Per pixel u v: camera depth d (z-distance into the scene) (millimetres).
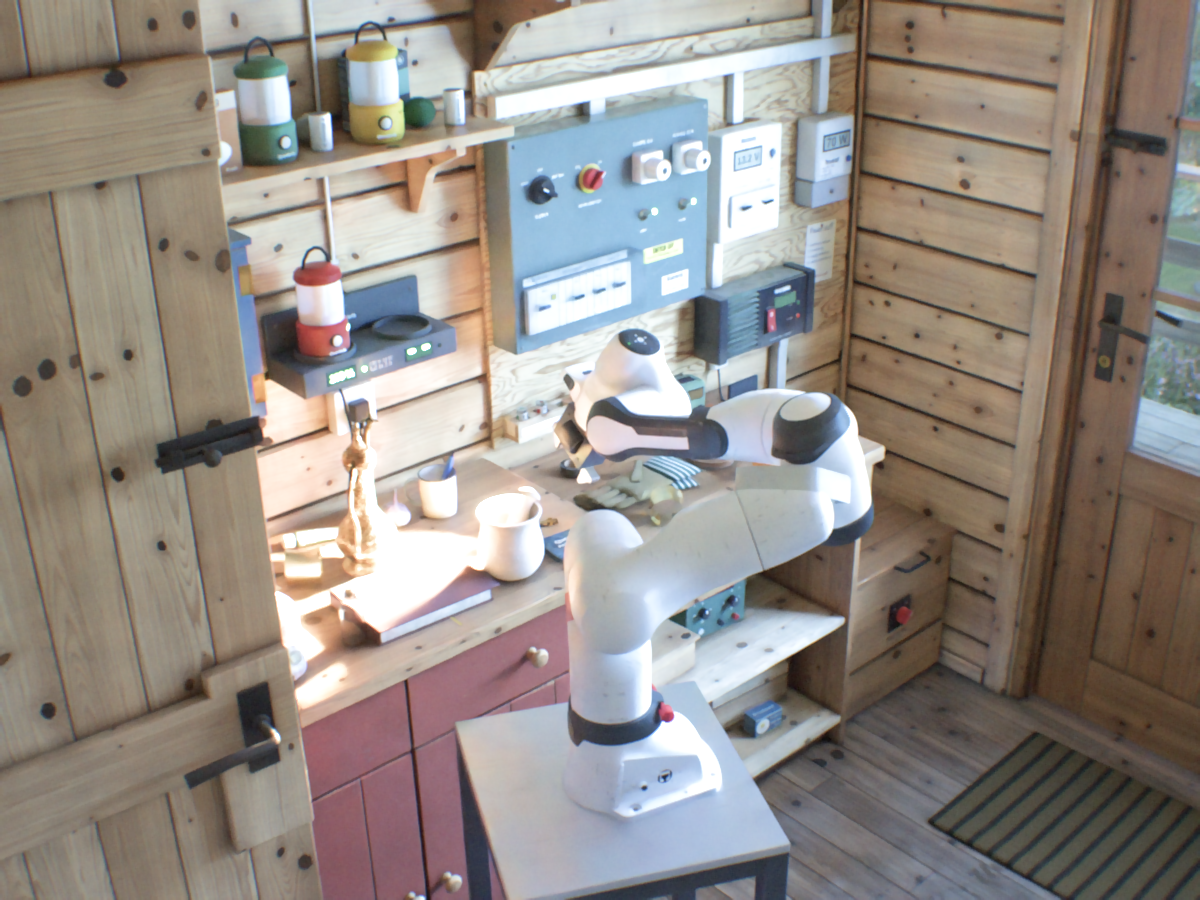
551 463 2882
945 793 3115
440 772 2292
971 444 3298
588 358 2897
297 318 2392
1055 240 2938
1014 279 3063
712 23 2840
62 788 1576
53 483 1468
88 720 1593
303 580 2339
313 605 2284
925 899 2814
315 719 2045
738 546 1742
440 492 2523
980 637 3460
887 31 3114
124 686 1607
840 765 3217
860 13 3140
